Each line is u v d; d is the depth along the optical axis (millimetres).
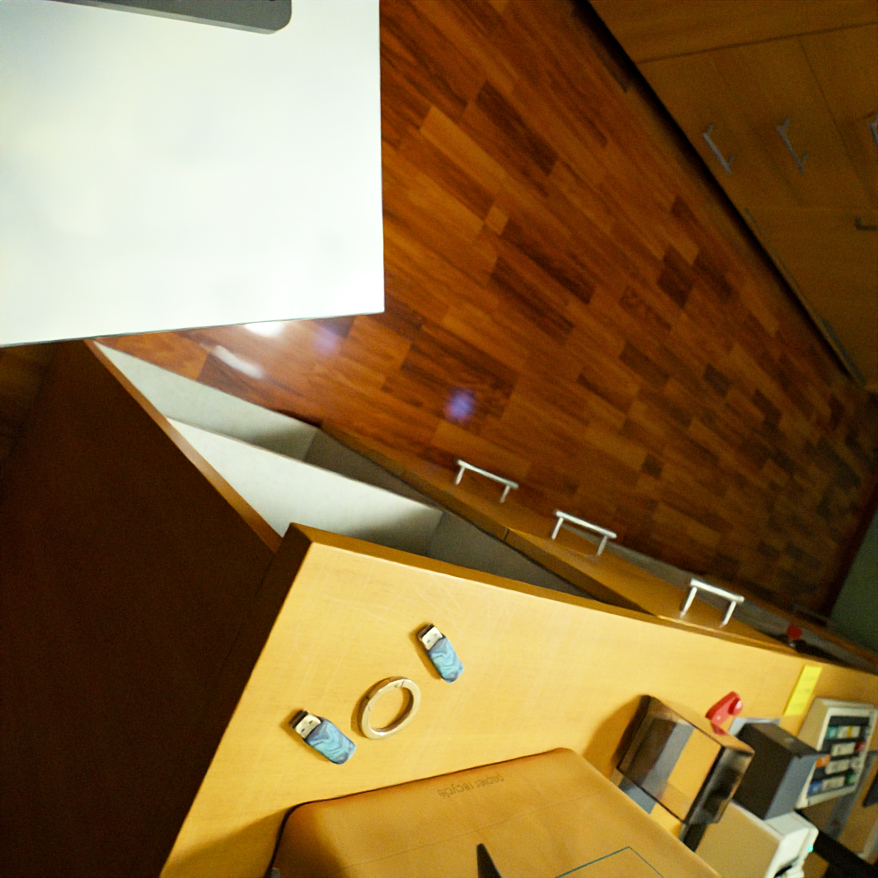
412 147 1290
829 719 986
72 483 679
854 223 1706
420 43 1238
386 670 388
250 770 344
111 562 520
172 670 388
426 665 408
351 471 1080
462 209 1407
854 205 1620
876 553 3599
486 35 1323
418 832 382
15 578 719
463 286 1466
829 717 956
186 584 412
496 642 446
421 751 428
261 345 1210
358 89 328
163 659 401
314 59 310
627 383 1946
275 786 358
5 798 519
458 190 1387
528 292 1595
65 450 748
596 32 1502
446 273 1427
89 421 714
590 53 1508
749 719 804
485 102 1367
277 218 321
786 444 2775
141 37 263
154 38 266
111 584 504
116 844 367
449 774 452
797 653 922
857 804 1453
